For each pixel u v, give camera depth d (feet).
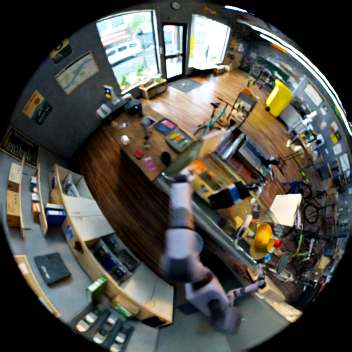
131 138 3.316
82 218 3.531
